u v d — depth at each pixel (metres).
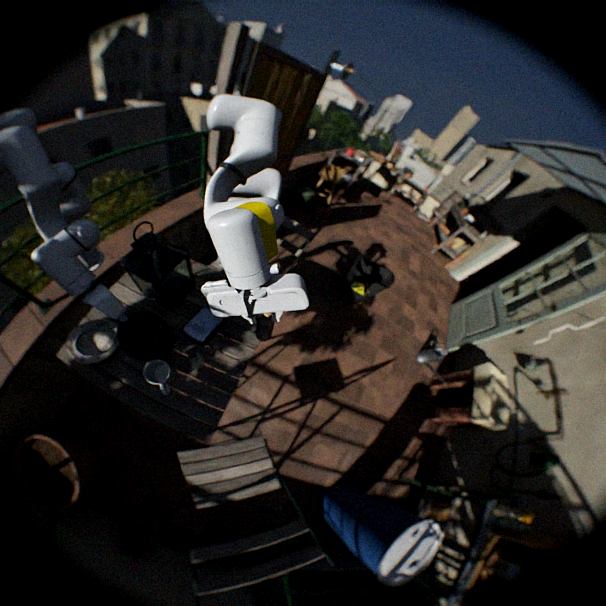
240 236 0.242
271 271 0.323
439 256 3.253
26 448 0.310
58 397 0.620
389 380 1.584
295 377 1.338
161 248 0.415
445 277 2.918
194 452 0.582
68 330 0.609
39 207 0.177
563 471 0.436
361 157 2.531
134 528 0.400
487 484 0.814
